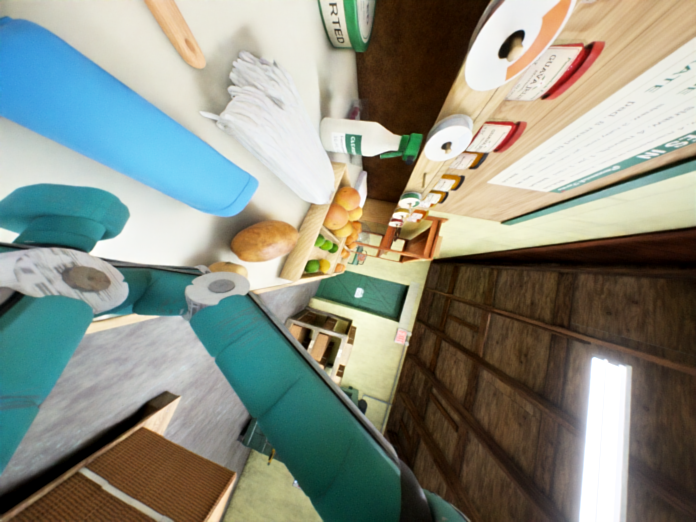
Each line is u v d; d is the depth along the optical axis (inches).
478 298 86.51
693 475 32.19
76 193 2.21
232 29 5.25
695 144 13.87
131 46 3.65
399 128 19.09
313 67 9.24
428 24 10.86
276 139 6.35
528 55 6.52
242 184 5.15
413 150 11.27
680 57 9.78
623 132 14.22
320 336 90.37
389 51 12.64
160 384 36.03
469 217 38.60
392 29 11.46
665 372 37.92
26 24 2.12
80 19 3.06
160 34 3.96
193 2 4.29
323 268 19.66
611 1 8.58
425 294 118.71
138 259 4.89
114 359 27.22
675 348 37.86
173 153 3.54
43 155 3.14
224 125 5.83
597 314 49.63
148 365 32.47
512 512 50.87
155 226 5.02
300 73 8.49
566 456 45.77
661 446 35.60
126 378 29.68
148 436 29.84
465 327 87.33
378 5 10.56
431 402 89.76
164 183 3.81
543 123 14.98
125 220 2.66
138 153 3.17
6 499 21.42
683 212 22.04
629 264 47.63
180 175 3.80
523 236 42.20
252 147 6.52
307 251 13.39
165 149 3.42
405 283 120.97
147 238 4.93
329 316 118.59
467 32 10.81
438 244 46.04
